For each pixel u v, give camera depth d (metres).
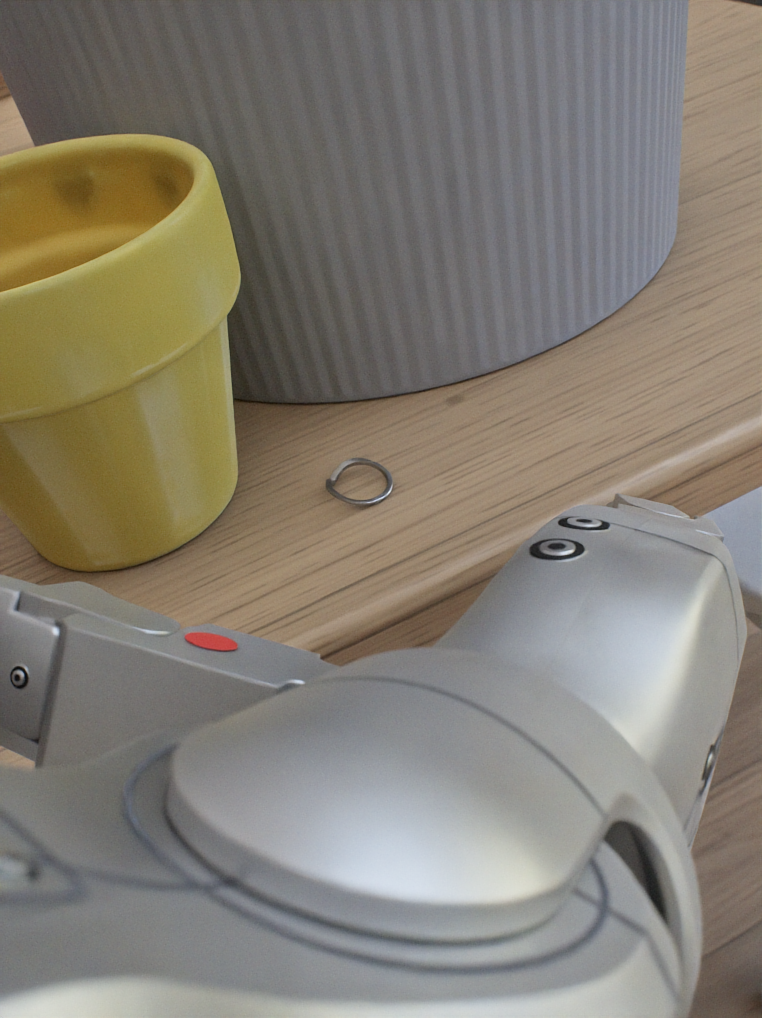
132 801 0.092
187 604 0.299
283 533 0.316
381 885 0.079
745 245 0.397
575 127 0.323
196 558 0.314
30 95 0.338
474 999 0.074
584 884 0.096
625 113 0.335
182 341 0.270
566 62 0.309
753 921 0.972
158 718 0.160
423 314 0.342
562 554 0.165
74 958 0.056
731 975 0.938
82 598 0.177
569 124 0.321
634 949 0.086
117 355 0.259
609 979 0.081
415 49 0.289
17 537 0.339
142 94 0.305
